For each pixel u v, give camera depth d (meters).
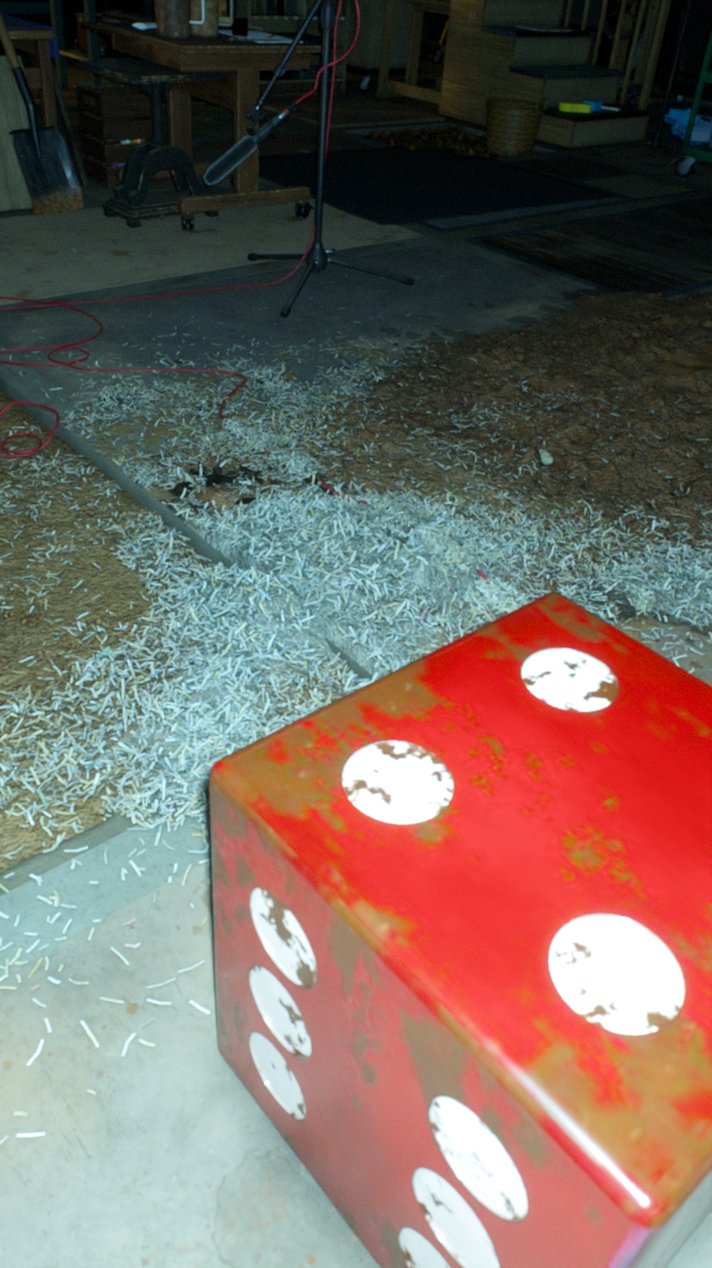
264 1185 0.965
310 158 4.917
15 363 2.558
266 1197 0.956
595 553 1.978
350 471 2.207
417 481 2.180
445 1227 0.755
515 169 5.075
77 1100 1.019
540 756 0.824
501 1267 0.696
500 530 2.019
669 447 2.397
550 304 3.306
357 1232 0.912
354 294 3.239
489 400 2.584
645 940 0.684
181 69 3.362
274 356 2.741
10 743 1.488
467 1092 0.640
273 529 1.896
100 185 4.183
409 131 5.892
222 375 2.604
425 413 2.492
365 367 2.713
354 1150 0.841
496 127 5.454
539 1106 0.584
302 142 5.279
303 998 0.806
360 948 0.688
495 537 1.989
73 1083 1.033
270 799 0.762
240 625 1.690
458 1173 0.699
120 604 1.801
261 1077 0.970
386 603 1.718
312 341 2.858
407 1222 0.805
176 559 1.928
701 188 5.060
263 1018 0.902
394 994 0.672
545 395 2.628
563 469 2.295
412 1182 0.767
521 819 0.765
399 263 3.567
